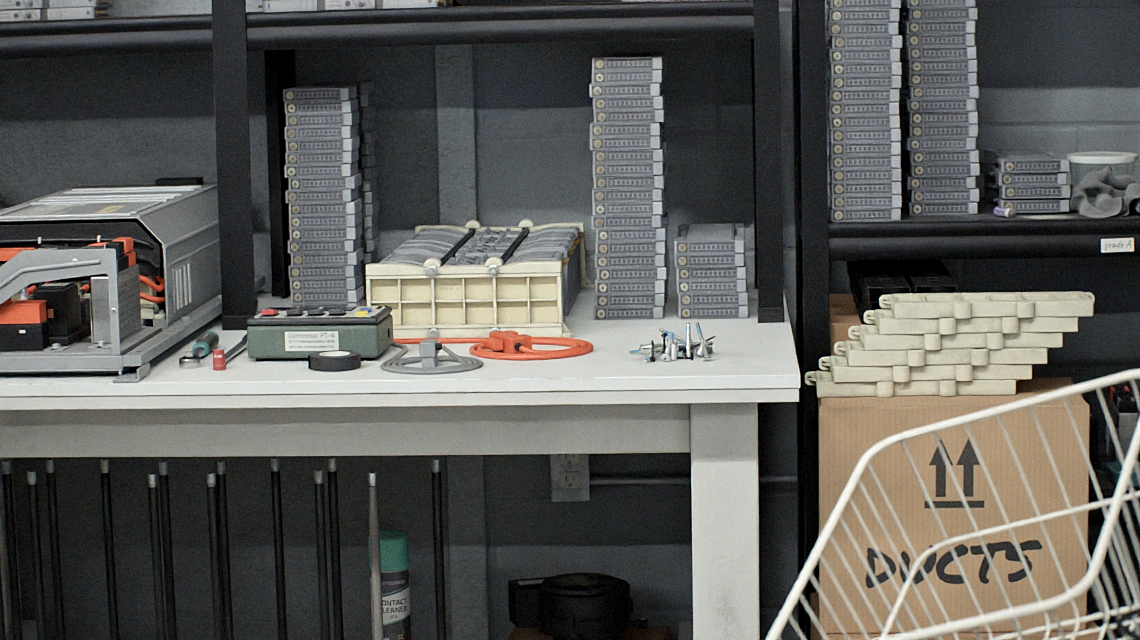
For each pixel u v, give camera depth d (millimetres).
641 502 4165
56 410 3327
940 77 3674
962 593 3368
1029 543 3349
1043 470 3334
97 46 3643
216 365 3284
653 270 3682
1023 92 4029
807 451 3643
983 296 3480
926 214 3702
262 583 4231
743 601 3266
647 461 4155
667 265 3874
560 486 4124
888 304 3508
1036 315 3395
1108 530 1687
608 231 3676
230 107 3635
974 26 3659
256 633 4243
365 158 3981
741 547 3256
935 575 3368
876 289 3565
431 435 3294
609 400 3158
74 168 4158
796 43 3975
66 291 3298
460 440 3292
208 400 3196
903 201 3815
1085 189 3693
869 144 3611
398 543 3741
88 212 3581
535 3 3840
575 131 4093
